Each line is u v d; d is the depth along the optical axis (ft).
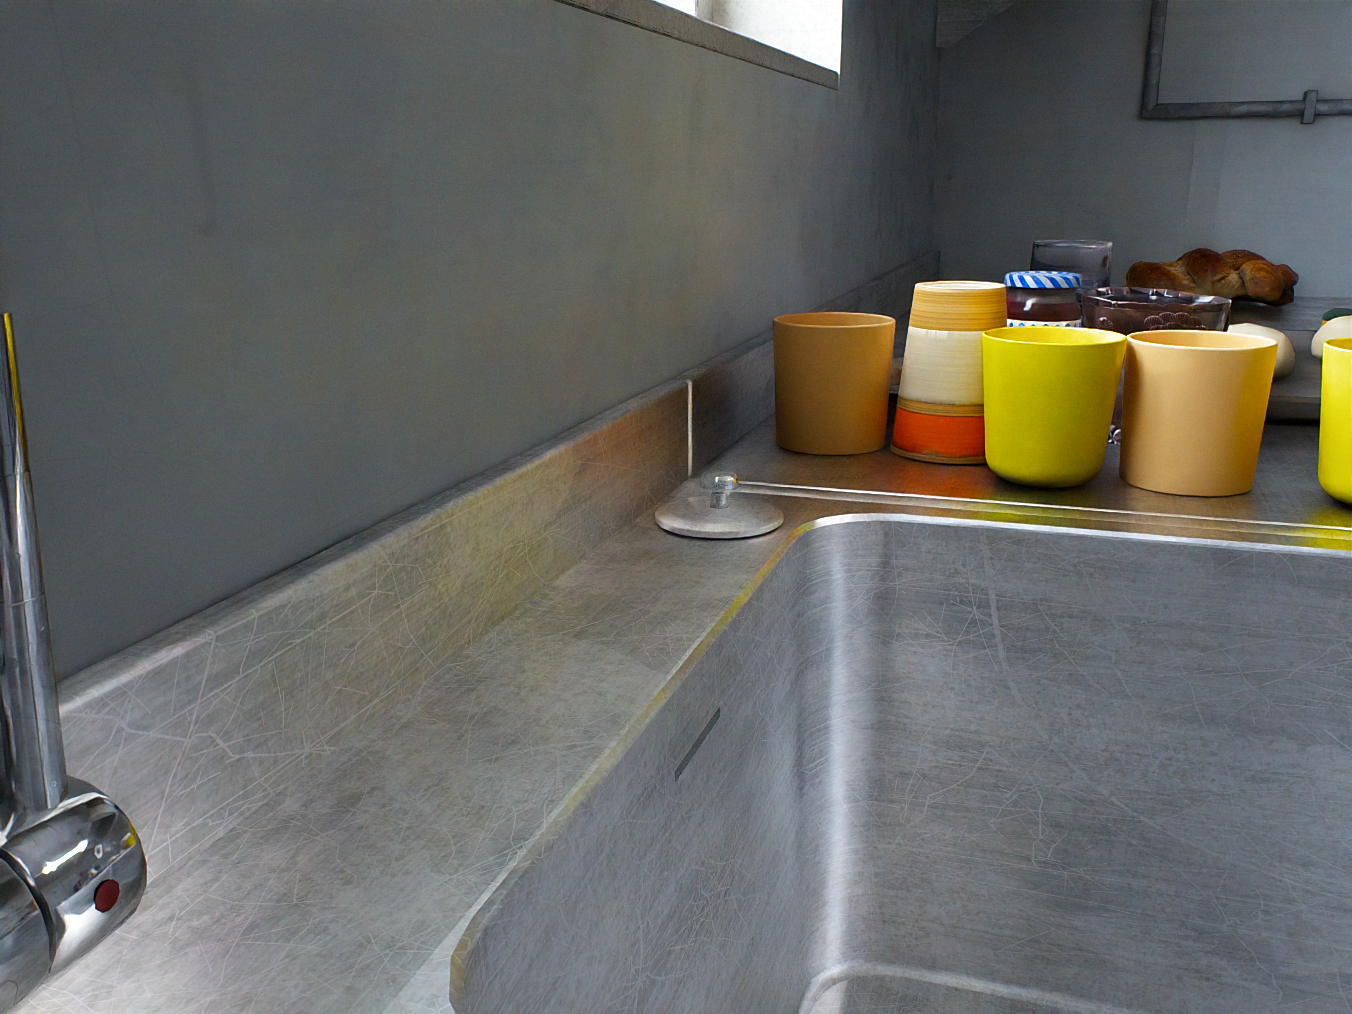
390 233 1.371
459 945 0.945
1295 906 2.045
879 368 2.531
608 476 1.944
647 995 1.376
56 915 0.692
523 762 1.233
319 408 1.269
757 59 2.790
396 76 1.357
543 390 1.803
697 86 2.378
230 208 1.112
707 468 2.451
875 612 2.162
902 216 5.167
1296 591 1.936
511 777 1.203
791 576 1.993
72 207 0.939
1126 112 5.760
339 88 1.257
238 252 1.127
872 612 2.162
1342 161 5.530
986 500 2.204
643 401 2.100
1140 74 5.699
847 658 2.174
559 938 1.127
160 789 1.011
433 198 1.455
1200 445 2.187
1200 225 5.781
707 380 2.427
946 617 2.129
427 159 1.434
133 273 1.005
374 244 1.342
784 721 1.986
